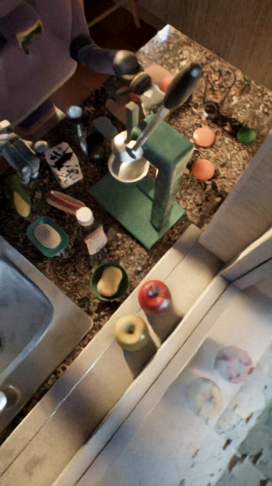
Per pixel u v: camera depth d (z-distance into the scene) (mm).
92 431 649
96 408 662
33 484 620
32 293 1078
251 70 478
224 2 428
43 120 1347
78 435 646
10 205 978
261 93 1124
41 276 910
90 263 928
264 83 479
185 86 363
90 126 1070
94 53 1003
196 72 347
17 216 939
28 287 1081
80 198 989
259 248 501
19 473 625
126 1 2179
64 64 1105
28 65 991
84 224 726
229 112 1097
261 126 1083
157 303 665
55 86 1146
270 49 434
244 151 1052
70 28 1022
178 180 680
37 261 927
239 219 566
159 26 2362
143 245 948
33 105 1118
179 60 1162
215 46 489
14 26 835
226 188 1010
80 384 675
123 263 930
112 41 2358
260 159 416
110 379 679
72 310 883
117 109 1073
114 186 979
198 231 783
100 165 1026
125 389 673
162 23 2323
